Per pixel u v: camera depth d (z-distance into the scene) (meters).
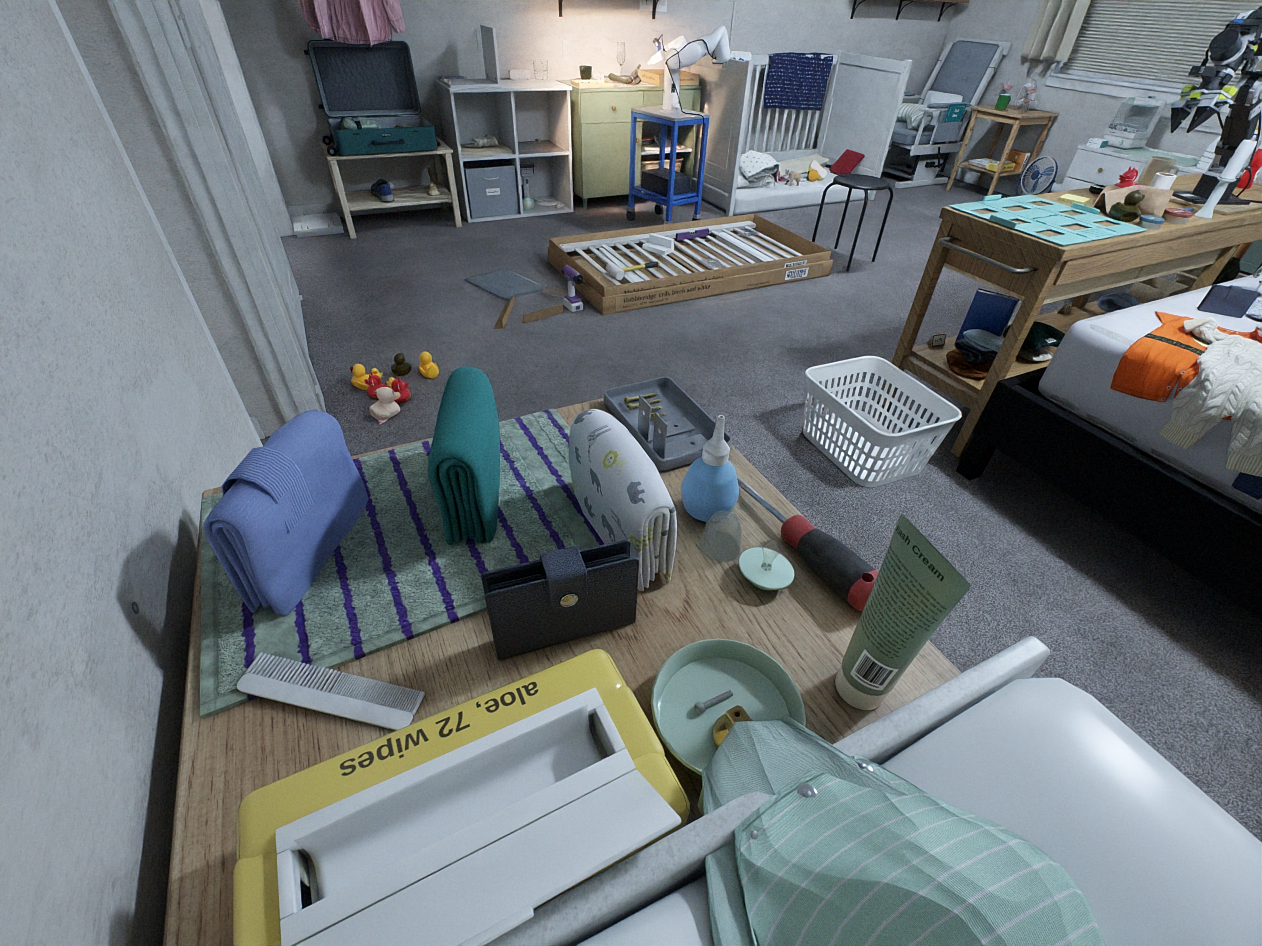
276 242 2.601
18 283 0.381
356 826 0.290
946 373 2.106
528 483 0.564
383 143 3.317
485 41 3.526
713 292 3.119
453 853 0.275
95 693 0.336
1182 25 3.831
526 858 0.260
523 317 2.778
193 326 0.766
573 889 0.254
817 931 0.238
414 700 0.392
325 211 3.841
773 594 0.477
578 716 0.329
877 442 1.818
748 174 4.231
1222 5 3.659
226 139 1.645
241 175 1.706
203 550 0.484
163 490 0.515
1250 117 1.842
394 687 0.398
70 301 0.445
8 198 0.399
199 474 0.621
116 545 0.408
